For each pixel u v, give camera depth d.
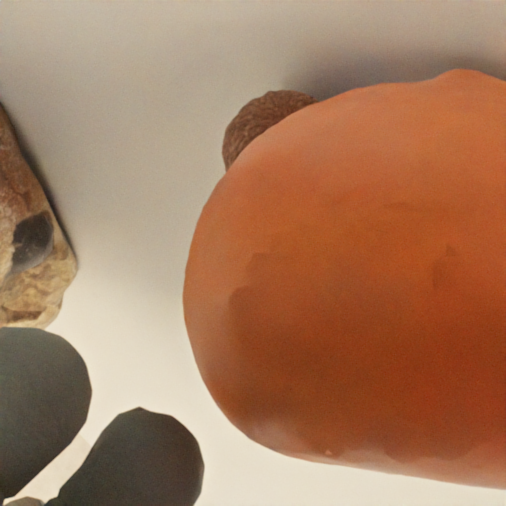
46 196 0.245
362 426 0.115
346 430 0.117
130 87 0.195
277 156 0.124
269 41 0.164
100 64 0.196
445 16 0.140
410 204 0.111
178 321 0.245
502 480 0.120
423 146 0.114
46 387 0.120
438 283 0.108
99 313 0.270
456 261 0.108
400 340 0.109
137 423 0.138
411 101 0.121
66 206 0.242
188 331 0.133
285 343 0.116
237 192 0.126
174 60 0.182
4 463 0.117
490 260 0.109
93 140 0.216
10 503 0.139
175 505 0.136
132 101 0.198
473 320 0.108
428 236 0.109
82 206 0.237
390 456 0.117
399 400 0.111
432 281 0.108
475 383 0.110
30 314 0.252
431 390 0.110
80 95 0.207
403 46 0.148
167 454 0.135
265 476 0.272
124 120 0.204
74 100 0.210
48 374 0.120
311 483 0.258
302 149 0.123
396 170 0.114
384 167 0.115
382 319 0.110
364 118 0.121
